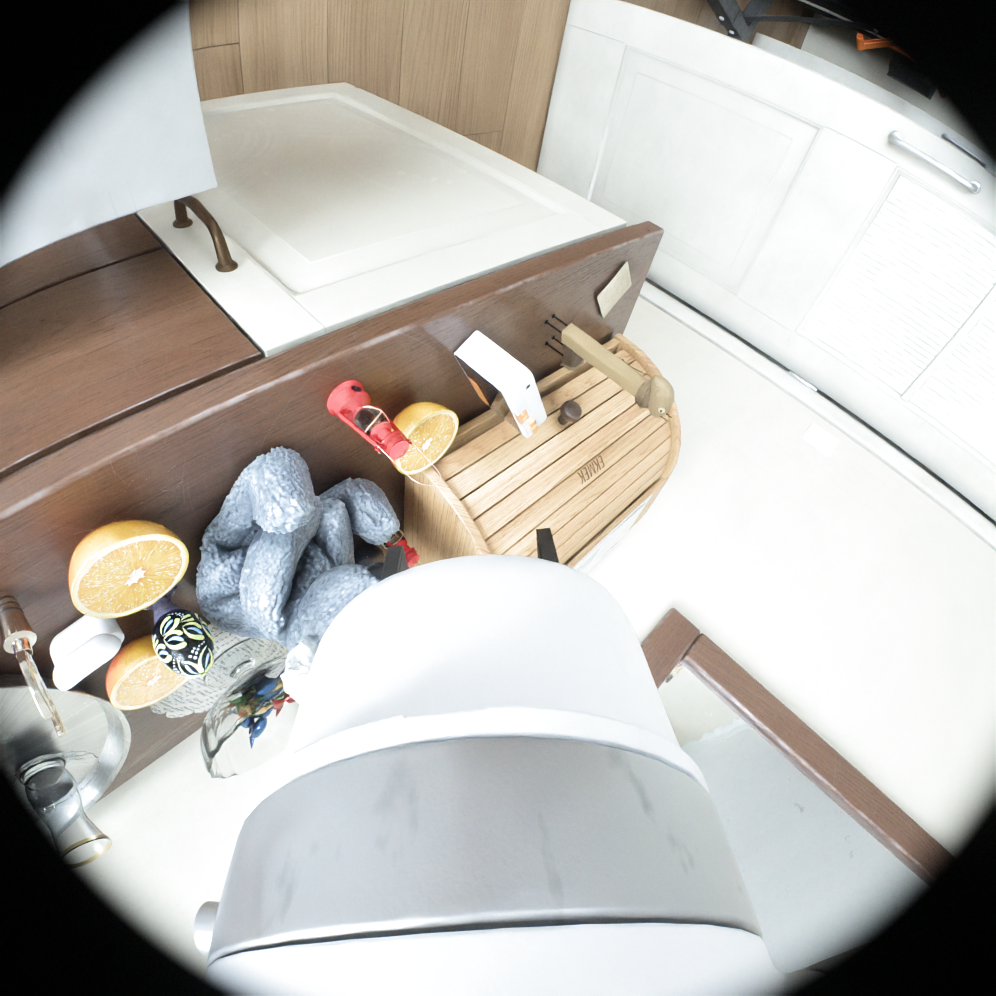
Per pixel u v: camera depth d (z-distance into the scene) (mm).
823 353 1285
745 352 1377
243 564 401
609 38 1230
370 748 59
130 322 385
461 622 91
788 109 1047
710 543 953
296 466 381
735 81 1090
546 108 1473
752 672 801
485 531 539
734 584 904
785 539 993
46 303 384
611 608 107
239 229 508
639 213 1458
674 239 1428
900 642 884
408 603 99
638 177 1400
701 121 1199
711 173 1254
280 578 385
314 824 52
